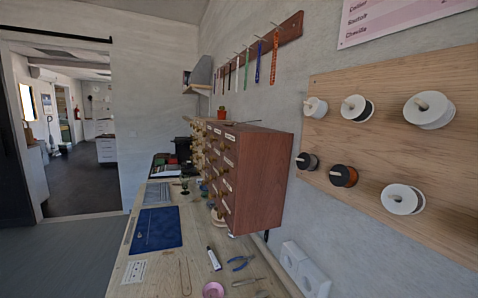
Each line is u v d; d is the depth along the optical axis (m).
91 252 1.683
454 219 0.230
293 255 0.526
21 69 3.698
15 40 1.582
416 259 0.283
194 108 2.372
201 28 1.997
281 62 0.626
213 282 0.594
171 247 0.753
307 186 0.527
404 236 0.300
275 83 0.666
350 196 0.380
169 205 1.096
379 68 0.316
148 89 2.116
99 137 3.972
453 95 0.229
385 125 0.312
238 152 0.519
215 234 0.865
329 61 0.439
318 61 0.472
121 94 2.023
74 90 6.043
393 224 0.302
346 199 0.389
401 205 0.257
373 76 0.327
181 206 1.095
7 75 1.636
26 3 1.542
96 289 1.335
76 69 4.504
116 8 1.799
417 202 0.242
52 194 2.687
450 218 0.234
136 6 1.756
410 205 0.247
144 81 2.080
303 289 0.486
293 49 0.563
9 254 1.548
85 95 6.683
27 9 1.554
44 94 4.453
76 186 3.025
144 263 0.664
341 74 0.391
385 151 0.313
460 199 0.225
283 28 0.565
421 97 0.234
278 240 0.674
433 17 0.251
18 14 1.539
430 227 0.254
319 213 0.485
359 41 0.360
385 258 0.329
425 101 0.230
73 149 5.455
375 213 0.331
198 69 1.477
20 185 1.807
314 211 0.502
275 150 0.560
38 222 2.011
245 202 0.565
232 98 1.102
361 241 0.374
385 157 0.313
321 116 0.430
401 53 0.296
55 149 4.921
